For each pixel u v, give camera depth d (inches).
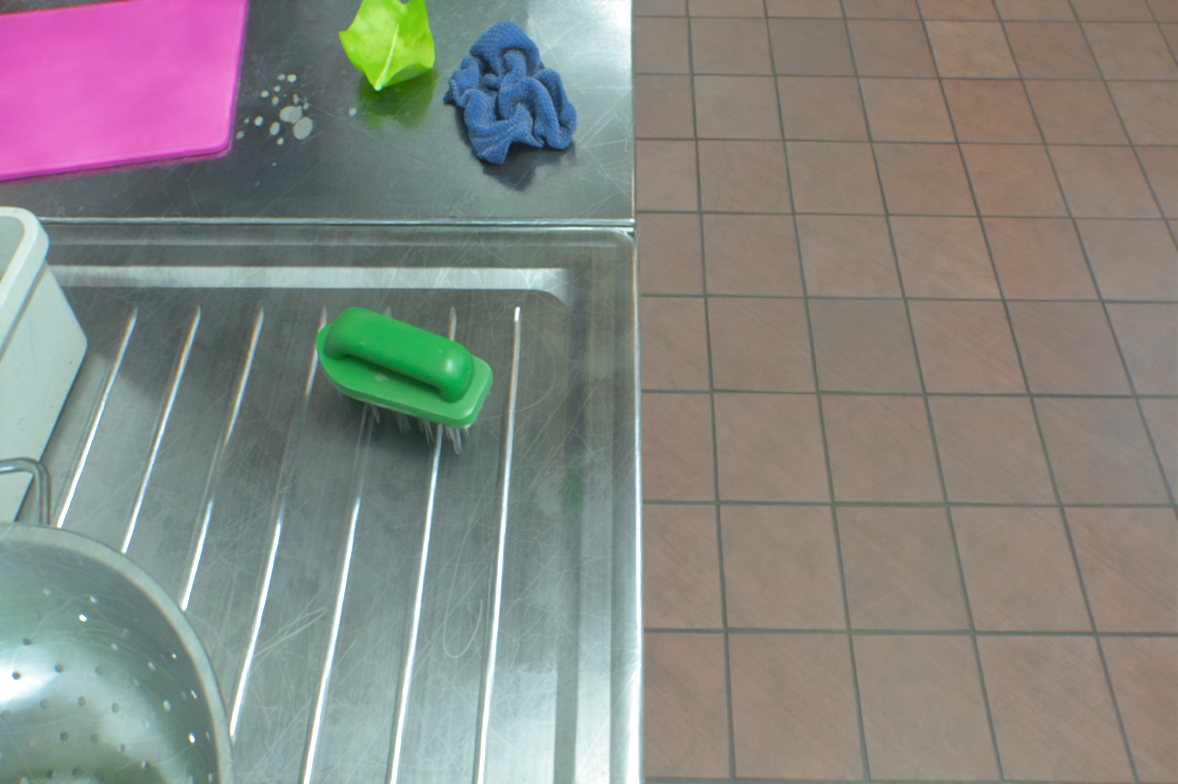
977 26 83.94
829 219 70.99
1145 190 72.53
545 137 25.33
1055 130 76.31
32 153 24.98
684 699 51.43
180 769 15.26
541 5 28.60
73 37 27.73
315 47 27.61
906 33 83.47
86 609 14.95
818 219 70.99
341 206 24.00
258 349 21.88
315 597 18.52
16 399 18.97
